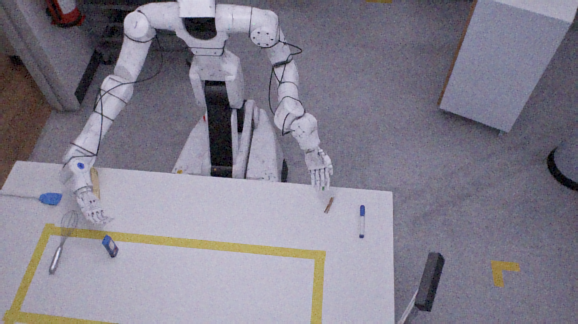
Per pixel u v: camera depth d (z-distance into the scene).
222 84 2.129
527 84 2.587
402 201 2.742
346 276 1.738
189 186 1.972
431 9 3.676
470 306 2.397
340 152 2.946
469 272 2.495
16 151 3.015
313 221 1.867
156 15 1.773
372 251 1.790
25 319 1.682
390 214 1.875
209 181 1.983
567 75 3.254
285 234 1.839
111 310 1.691
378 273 1.742
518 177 2.812
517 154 2.903
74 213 1.870
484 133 2.998
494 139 2.970
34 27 2.656
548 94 3.164
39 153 3.001
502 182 2.795
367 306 1.675
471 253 2.554
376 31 3.553
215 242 1.827
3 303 1.716
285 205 1.910
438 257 1.022
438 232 2.627
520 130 3.004
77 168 1.757
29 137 3.075
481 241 2.591
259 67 3.375
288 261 1.777
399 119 3.079
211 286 1.731
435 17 3.623
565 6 2.294
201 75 2.040
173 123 3.110
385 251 1.789
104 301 1.710
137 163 2.939
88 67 3.295
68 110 3.188
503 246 2.572
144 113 3.164
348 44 3.483
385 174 2.847
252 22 1.752
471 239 2.599
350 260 1.772
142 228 1.869
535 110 3.091
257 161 2.461
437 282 1.008
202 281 1.742
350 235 1.829
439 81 3.255
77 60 3.152
